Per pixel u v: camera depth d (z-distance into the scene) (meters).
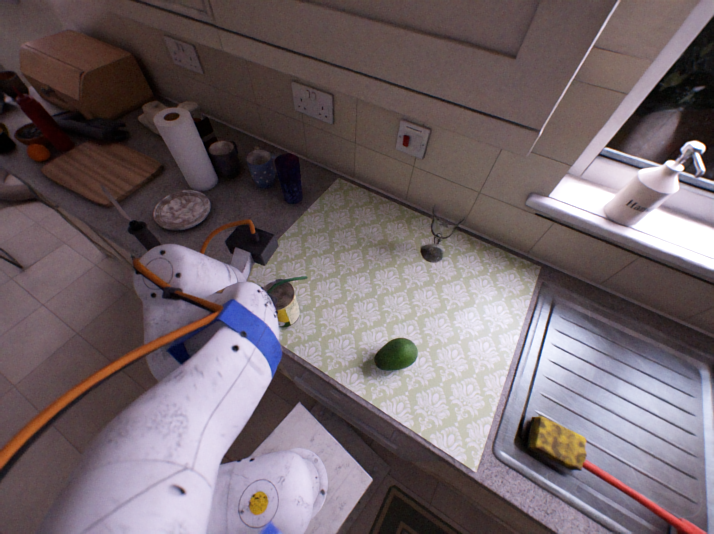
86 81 1.055
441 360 0.698
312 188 1.005
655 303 0.774
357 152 0.939
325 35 0.413
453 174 0.815
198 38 0.538
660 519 0.554
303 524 0.336
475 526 1.242
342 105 0.844
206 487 0.185
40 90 1.201
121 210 0.701
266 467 0.353
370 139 0.877
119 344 1.612
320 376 0.672
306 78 0.478
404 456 1.154
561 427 0.595
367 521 1.241
